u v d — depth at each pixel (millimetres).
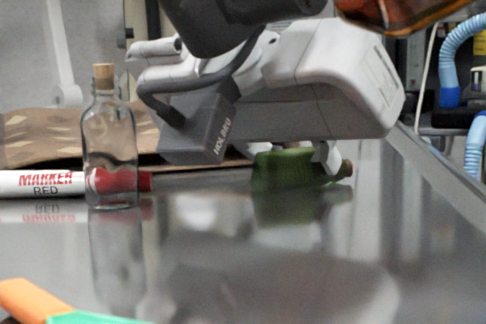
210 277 480
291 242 547
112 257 533
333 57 594
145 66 699
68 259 532
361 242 540
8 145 863
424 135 1372
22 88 2060
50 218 650
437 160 764
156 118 725
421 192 684
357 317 405
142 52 684
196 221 620
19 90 2062
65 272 504
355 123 631
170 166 828
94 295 459
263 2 562
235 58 608
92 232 600
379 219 599
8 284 427
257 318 410
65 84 1477
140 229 603
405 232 560
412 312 408
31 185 720
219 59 669
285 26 1117
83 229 610
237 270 491
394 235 553
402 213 614
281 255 518
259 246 542
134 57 700
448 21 1414
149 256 531
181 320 412
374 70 606
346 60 594
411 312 408
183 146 607
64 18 2007
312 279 467
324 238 554
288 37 628
